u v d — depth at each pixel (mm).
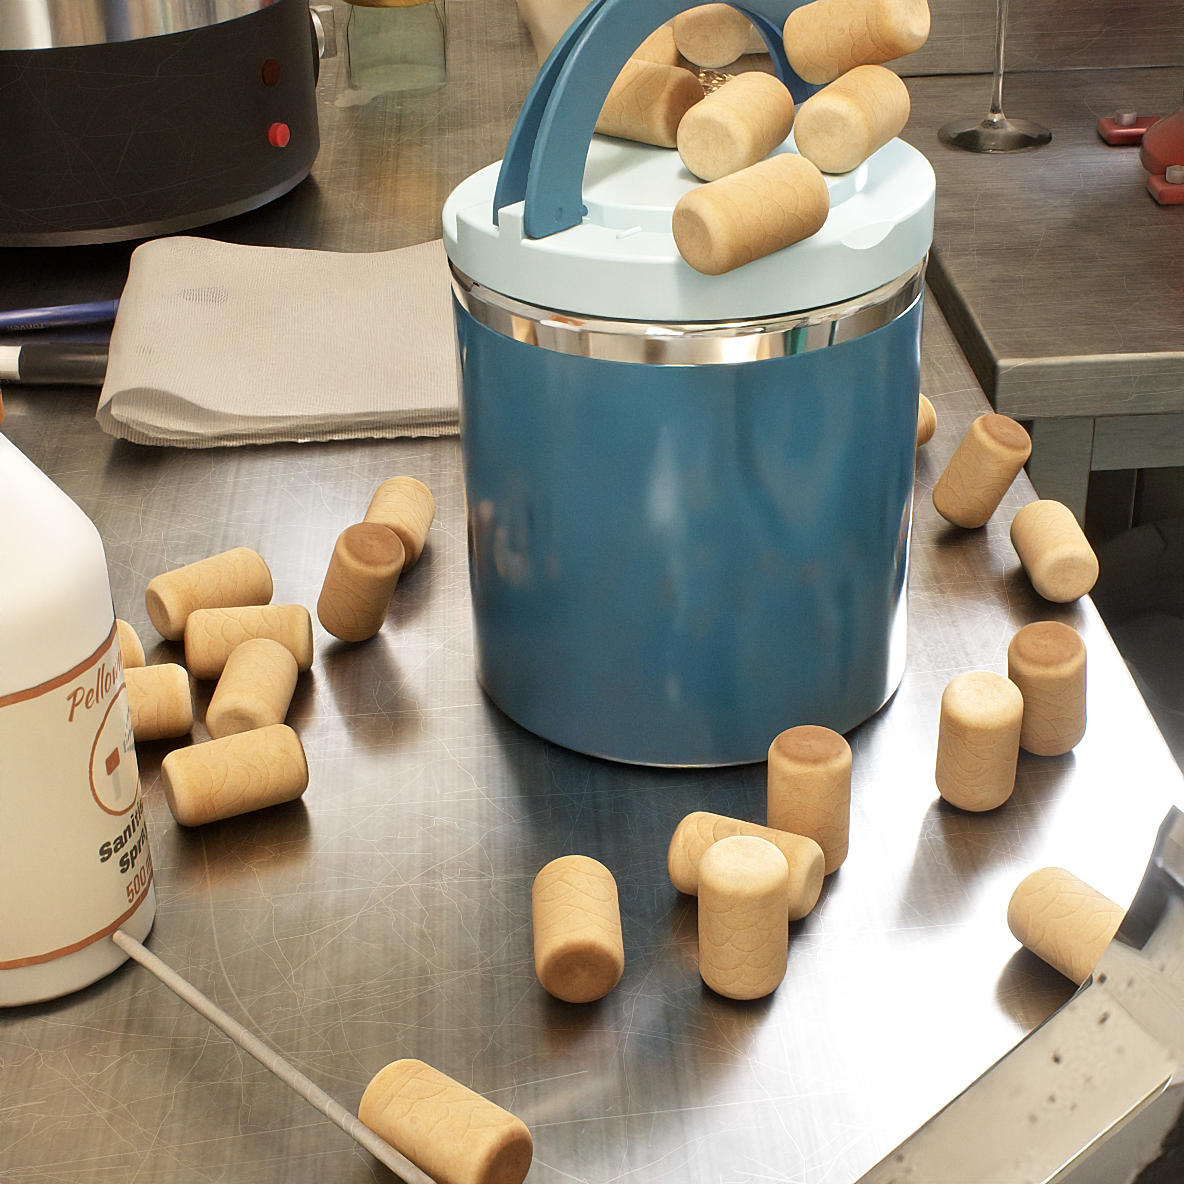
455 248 607
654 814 623
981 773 607
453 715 672
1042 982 554
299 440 845
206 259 949
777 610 618
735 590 612
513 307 592
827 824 584
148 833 621
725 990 547
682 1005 550
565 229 585
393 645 710
